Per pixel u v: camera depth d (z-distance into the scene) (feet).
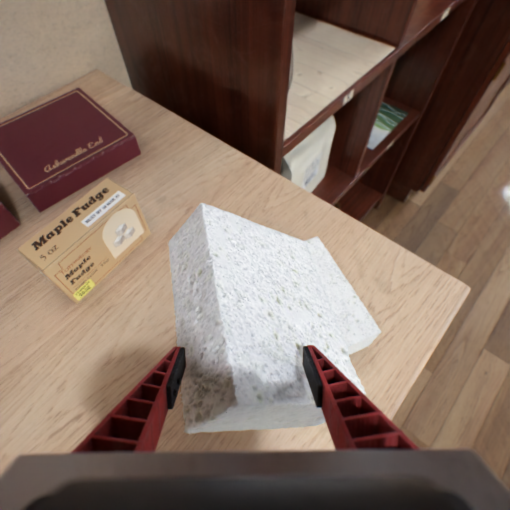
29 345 1.121
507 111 6.206
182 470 0.204
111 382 1.054
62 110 1.595
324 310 0.672
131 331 1.138
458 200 5.165
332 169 3.305
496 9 3.063
